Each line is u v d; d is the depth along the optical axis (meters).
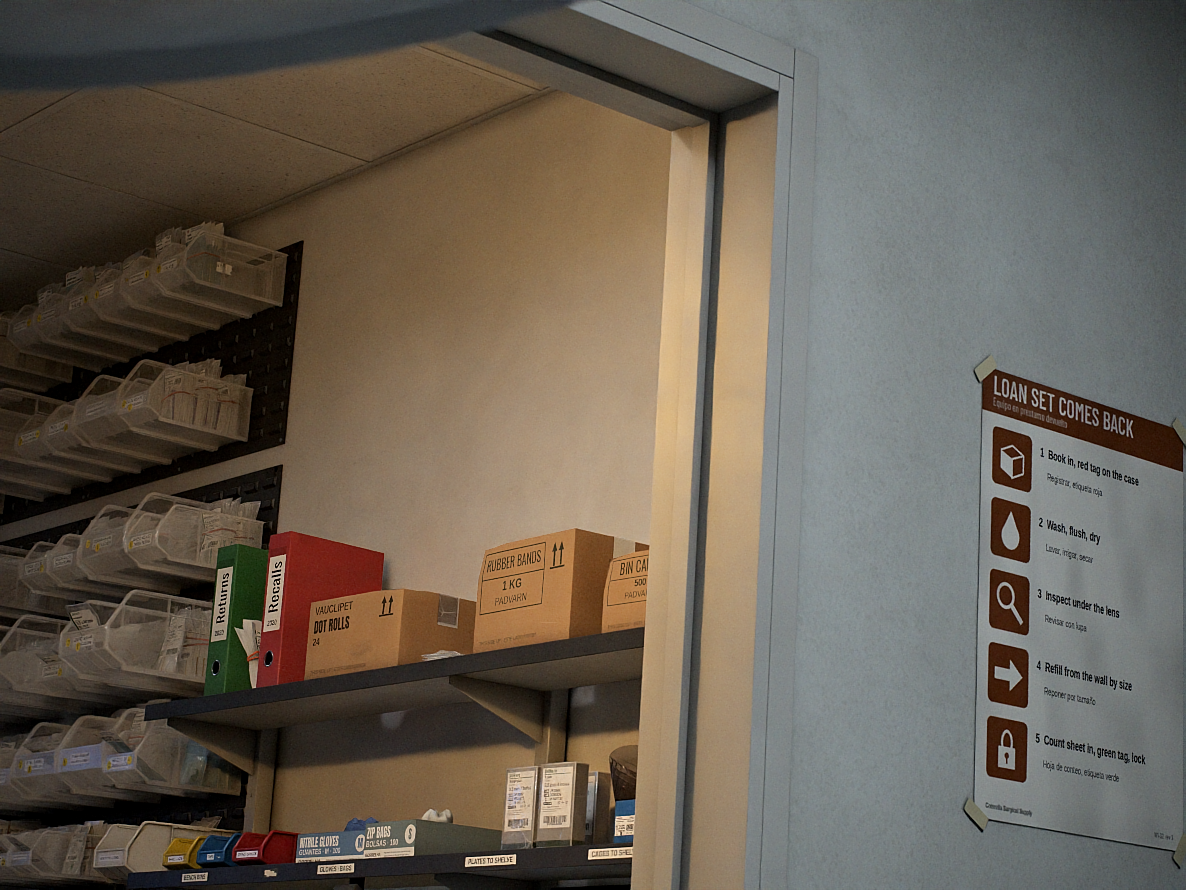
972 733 2.780
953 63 2.939
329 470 5.577
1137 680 2.973
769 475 2.627
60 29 0.450
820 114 2.781
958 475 2.832
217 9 0.457
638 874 2.641
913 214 2.853
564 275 5.051
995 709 2.808
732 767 2.564
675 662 2.647
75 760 5.609
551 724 4.715
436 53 5.058
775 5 2.762
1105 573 2.967
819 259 2.744
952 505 2.818
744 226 2.725
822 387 2.715
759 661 2.577
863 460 2.738
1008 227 2.956
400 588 5.270
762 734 2.563
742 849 2.528
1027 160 2.997
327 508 5.551
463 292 5.315
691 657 2.647
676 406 2.751
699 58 2.658
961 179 2.915
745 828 2.531
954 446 2.835
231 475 5.901
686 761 2.620
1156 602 3.019
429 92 5.263
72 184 5.935
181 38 0.472
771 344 2.659
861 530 2.719
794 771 2.600
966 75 2.950
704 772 2.595
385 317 5.529
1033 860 2.811
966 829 2.750
